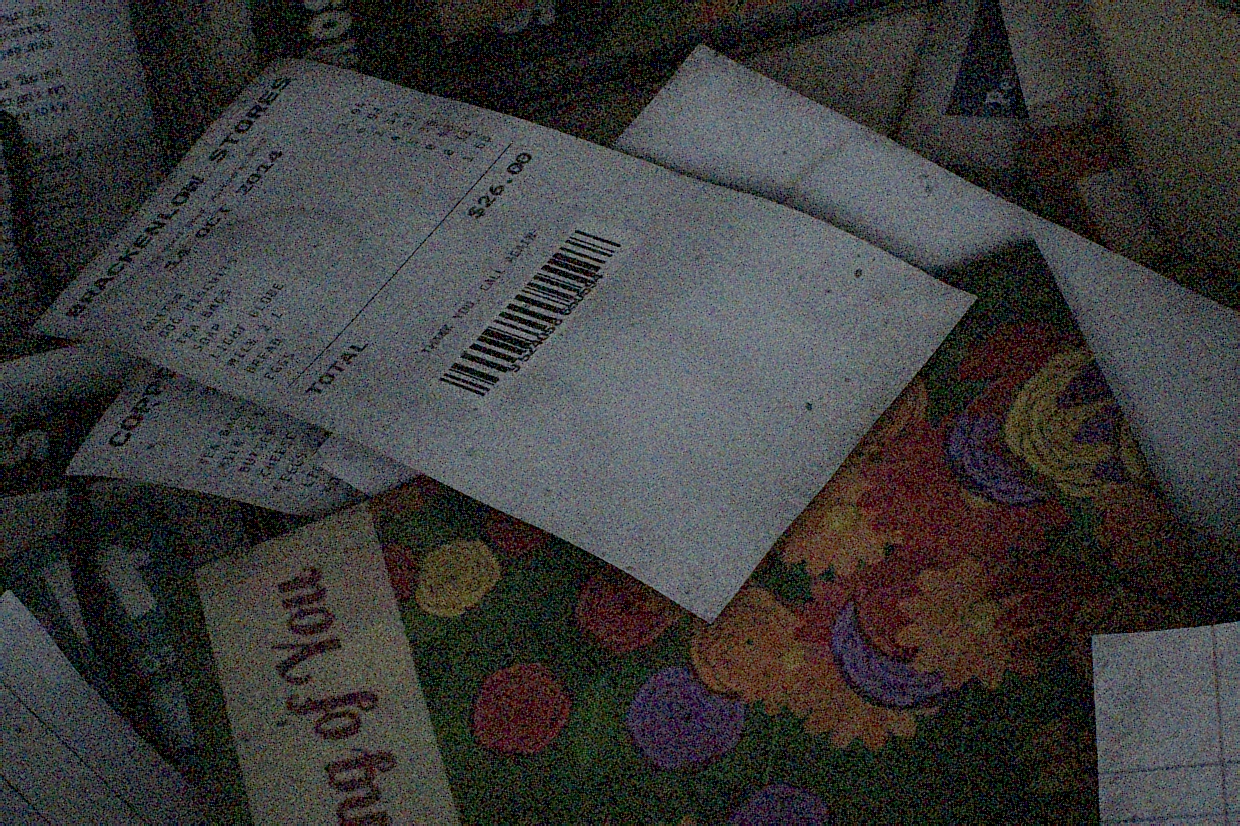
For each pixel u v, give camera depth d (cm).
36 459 85.3
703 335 62.0
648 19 73.1
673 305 62.6
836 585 58.3
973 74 70.2
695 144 65.9
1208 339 60.3
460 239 65.9
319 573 61.6
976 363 60.6
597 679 58.4
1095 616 56.5
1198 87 58.9
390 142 68.8
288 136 70.6
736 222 63.6
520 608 59.9
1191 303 61.0
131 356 80.3
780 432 60.4
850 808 55.4
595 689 58.3
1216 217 61.3
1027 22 70.0
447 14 72.9
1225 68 57.9
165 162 92.0
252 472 64.7
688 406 61.2
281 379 65.0
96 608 80.2
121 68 92.9
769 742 56.6
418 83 73.3
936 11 72.6
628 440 61.0
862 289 61.9
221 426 66.1
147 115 93.0
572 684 58.5
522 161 66.8
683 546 59.3
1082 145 67.1
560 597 59.8
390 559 61.4
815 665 57.4
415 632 60.2
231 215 69.5
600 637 59.0
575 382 62.1
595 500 60.3
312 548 62.1
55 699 78.3
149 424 67.3
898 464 59.6
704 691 57.6
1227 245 61.6
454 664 59.5
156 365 68.6
